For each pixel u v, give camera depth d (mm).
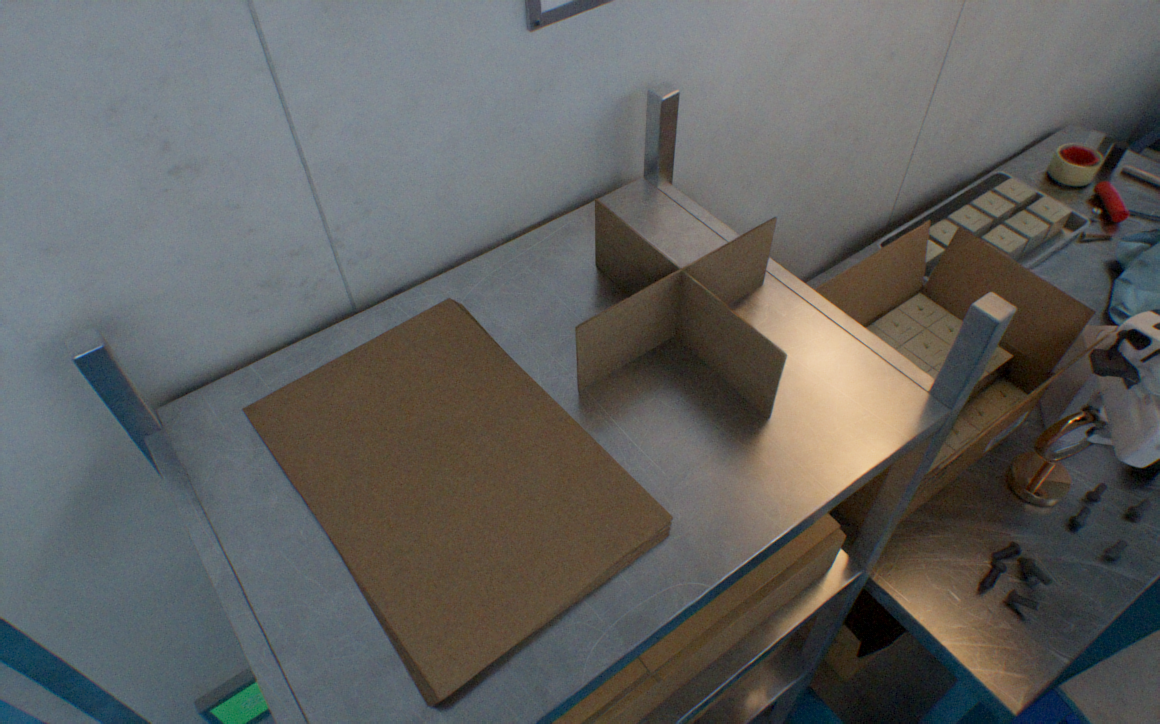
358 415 825
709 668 1021
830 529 1020
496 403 830
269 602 711
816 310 923
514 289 959
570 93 975
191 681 1256
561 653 674
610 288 956
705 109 1144
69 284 754
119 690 1165
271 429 816
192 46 690
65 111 663
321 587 719
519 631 673
